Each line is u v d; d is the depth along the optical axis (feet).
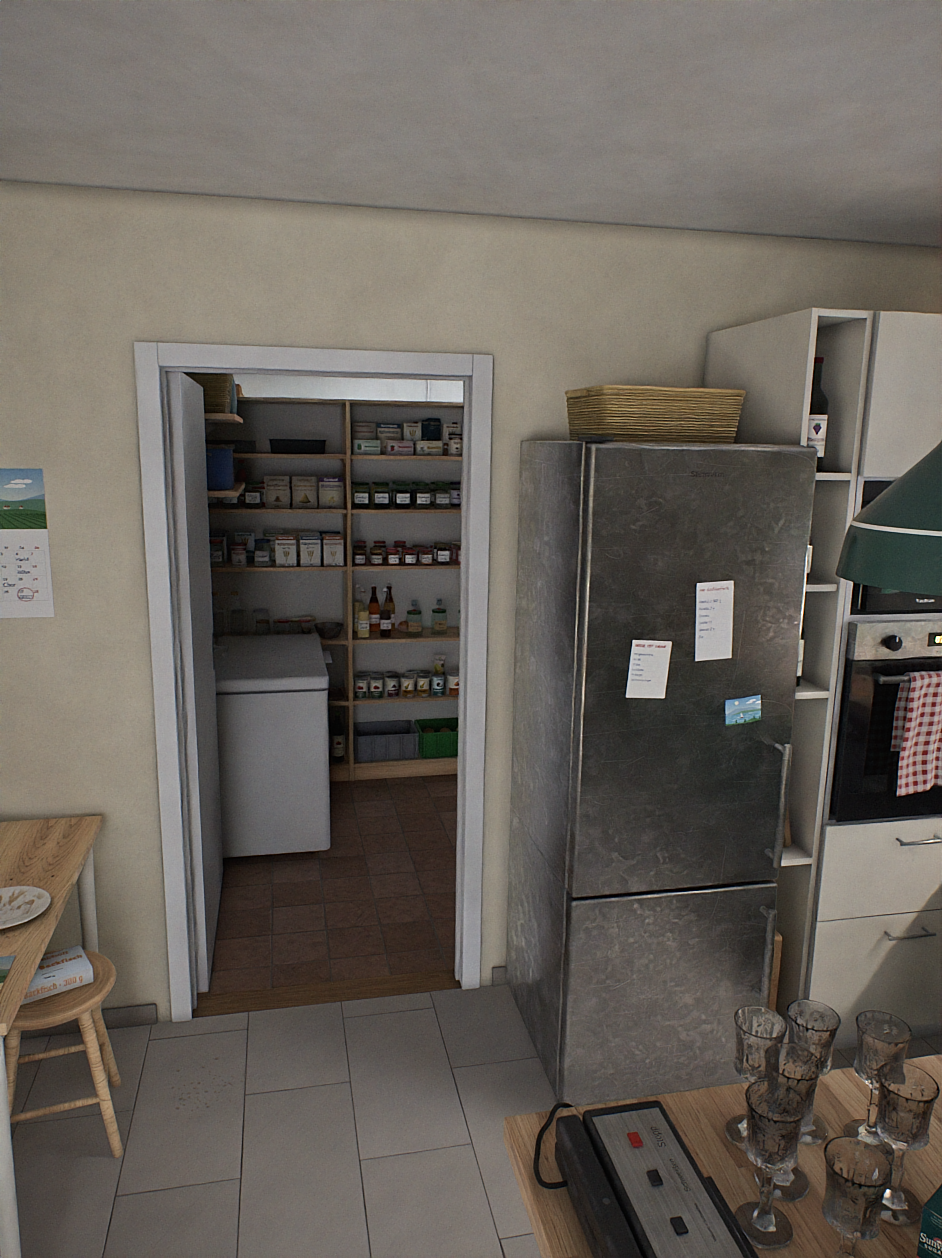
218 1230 6.999
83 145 6.684
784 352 7.827
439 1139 7.951
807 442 7.832
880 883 8.655
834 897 8.574
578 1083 8.073
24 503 8.198
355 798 15.512
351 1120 8.158
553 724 8.077
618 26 4.640
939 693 8.022
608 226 8.798
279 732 12.720
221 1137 7.931
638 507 7.091
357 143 6.533
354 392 22.916
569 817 7.751
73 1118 8.122
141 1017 9.391
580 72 5.221
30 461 8.140
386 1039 9.269
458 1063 8.929
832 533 8.071
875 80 5.263
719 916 8.029
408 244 8.444
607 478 6.990
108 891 9.088
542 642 8.350
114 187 7.794
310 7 4.493
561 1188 3.785
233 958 10.669
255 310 8.281
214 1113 8.211
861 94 5.473
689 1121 4.173
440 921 11.574
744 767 7.772
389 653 16.967
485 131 6.236
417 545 16.504
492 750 9.656
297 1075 8.722
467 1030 9.433
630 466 7.009
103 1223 7.043
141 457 8.294
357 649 16.822
